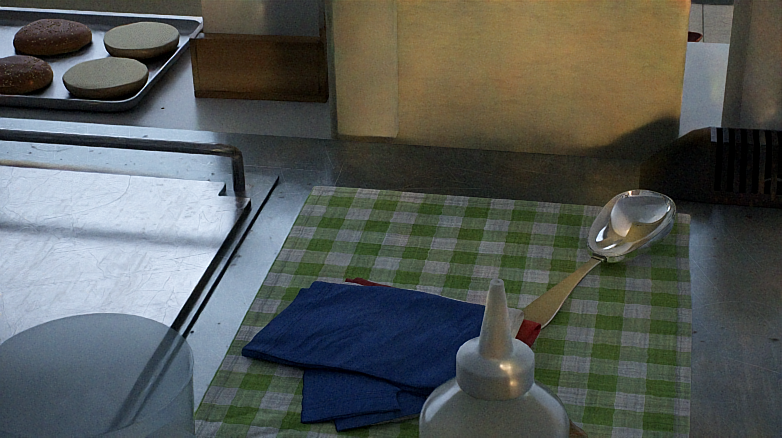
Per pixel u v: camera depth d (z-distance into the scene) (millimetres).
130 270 1255
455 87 1509
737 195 1375
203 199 1380
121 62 1746
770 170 1440
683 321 1180
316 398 1081
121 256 1279
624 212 1328
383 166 1469
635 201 1331
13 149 1524
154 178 1425
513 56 1478
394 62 1487
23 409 848
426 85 1515
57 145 1531
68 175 1435
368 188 1422
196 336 1176
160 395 865
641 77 1461
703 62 1775
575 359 1131
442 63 1498
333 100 1547
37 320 1181
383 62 1487
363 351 1110
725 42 4275
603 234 1302
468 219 1355
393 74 1492
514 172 1450
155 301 1205
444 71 1502
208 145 1351
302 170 1463
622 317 1188
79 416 878
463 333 1114
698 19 4466
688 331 1166
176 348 833
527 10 1450
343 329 1139
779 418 1057
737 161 1384
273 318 1196
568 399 1081
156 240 1305
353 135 1562
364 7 1461
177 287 1226
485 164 1469
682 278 1245
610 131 1498
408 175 1448
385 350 1108
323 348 1126
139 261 1270
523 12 1452
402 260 1284
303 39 1649
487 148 1537
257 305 1217
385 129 1526
